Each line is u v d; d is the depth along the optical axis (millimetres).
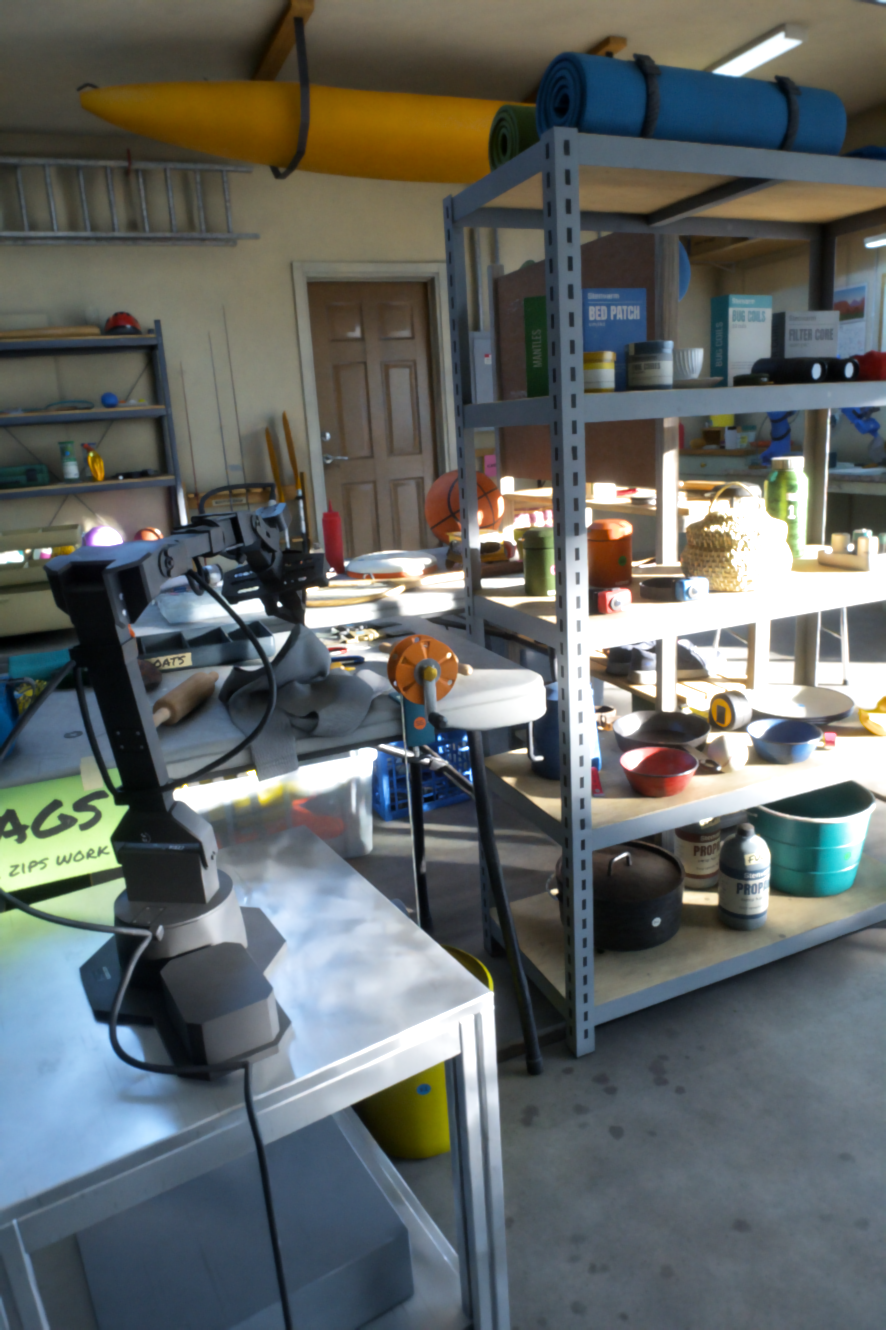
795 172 1351
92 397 4857
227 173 4869
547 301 1271
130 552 803
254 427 5235
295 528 5466
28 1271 658
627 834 1509
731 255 5781
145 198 4672
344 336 5441
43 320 4678
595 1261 1190
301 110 3423
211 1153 726
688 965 1667
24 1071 782
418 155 3759
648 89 1260
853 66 4212
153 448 5041
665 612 1440
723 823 2377
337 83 4104
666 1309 1116
